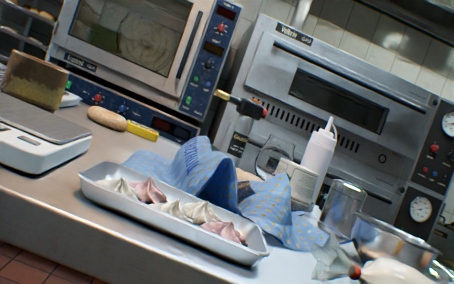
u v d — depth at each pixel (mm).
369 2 3137
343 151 2350
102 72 2312
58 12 3009
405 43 3174
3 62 3010
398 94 2301
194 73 2301
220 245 426
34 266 2309
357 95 2287
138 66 2282
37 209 375
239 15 2296
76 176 495
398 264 486
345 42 3147
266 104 2307
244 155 2273
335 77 2274
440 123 2372
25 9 2563
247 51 2282
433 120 2368
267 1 3092
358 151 2355
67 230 378
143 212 423
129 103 2331
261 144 2212
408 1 3134
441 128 2374
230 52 3101
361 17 3141
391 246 642
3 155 417
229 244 422
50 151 449
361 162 2361
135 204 421
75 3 2241
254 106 1058
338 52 2312
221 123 2299
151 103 2665
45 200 384
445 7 2773
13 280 2104
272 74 2253
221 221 516
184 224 420
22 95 665
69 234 379
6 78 672
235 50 3102
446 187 2399
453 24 3166
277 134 2322
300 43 2296
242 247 422
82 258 381
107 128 941
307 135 2332
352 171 2361
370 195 2269
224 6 2287
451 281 876
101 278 383
